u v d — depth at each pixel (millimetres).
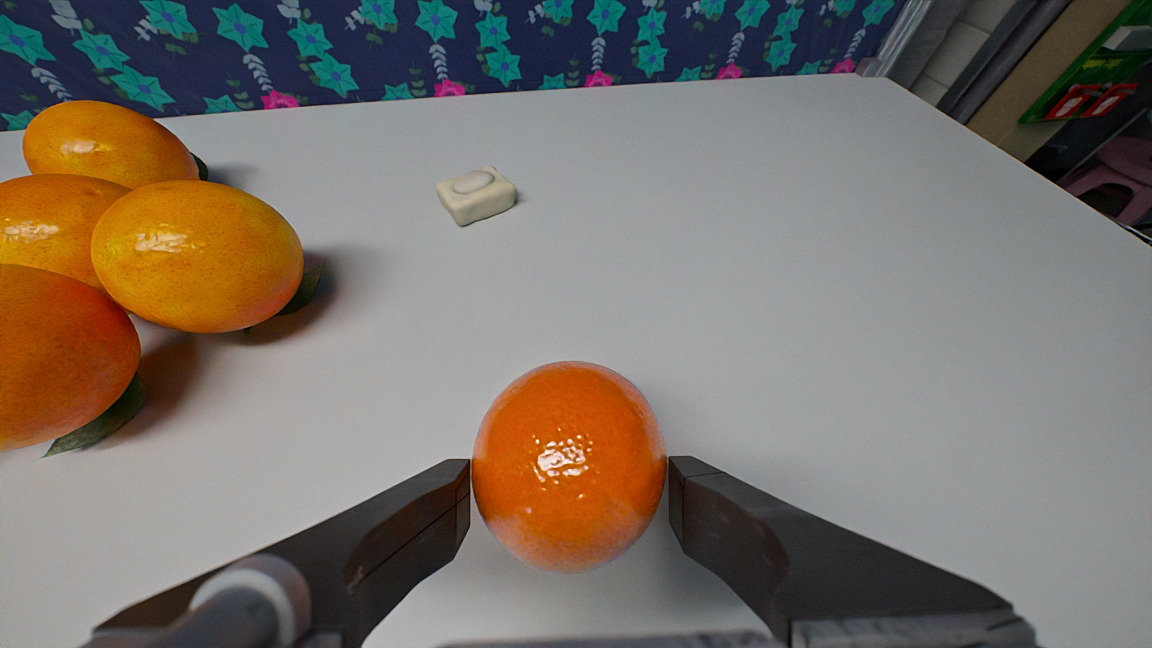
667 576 158
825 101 435
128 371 163
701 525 115
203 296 162
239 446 182
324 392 200
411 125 366
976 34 729
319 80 365
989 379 221
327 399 198
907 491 182
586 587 154
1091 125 1368
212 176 307
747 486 113
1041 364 229
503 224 285
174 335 217
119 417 186
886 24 449
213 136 342
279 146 336
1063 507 179
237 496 169
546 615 148
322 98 378
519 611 149
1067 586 160
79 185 175
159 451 179
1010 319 249
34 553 152
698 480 118
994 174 357
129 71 326
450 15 349
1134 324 251
